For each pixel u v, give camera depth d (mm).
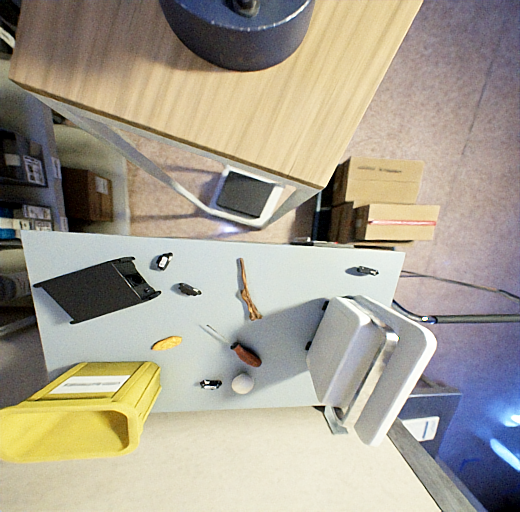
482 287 745
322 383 255
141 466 287
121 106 213
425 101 1243
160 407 351
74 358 310
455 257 1555
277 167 246
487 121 1315
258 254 300
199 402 358
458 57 1200
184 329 318
